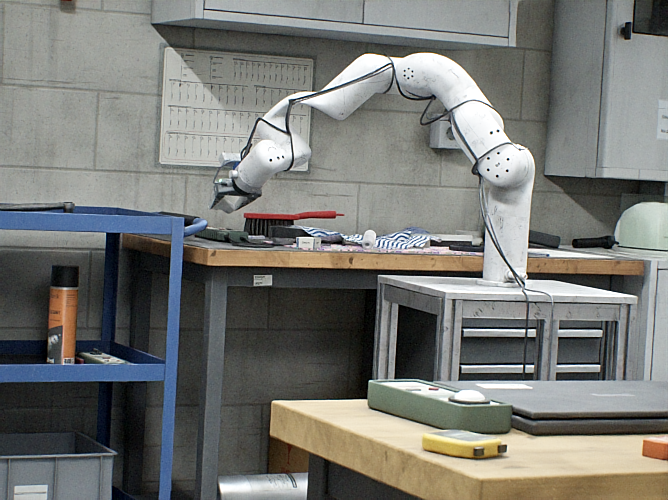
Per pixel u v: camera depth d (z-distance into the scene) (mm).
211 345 3938
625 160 4714
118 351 4226
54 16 4277
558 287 3872
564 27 4865
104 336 4279
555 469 1572
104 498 3924
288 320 4621
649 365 4436
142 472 4413
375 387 1871
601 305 3699
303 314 4639
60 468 3872
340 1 4283
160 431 4482
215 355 3944
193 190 4473
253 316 4575
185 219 4034
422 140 4760
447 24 4422
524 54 4885
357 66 3902
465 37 4448
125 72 4369
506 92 4868
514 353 4306
